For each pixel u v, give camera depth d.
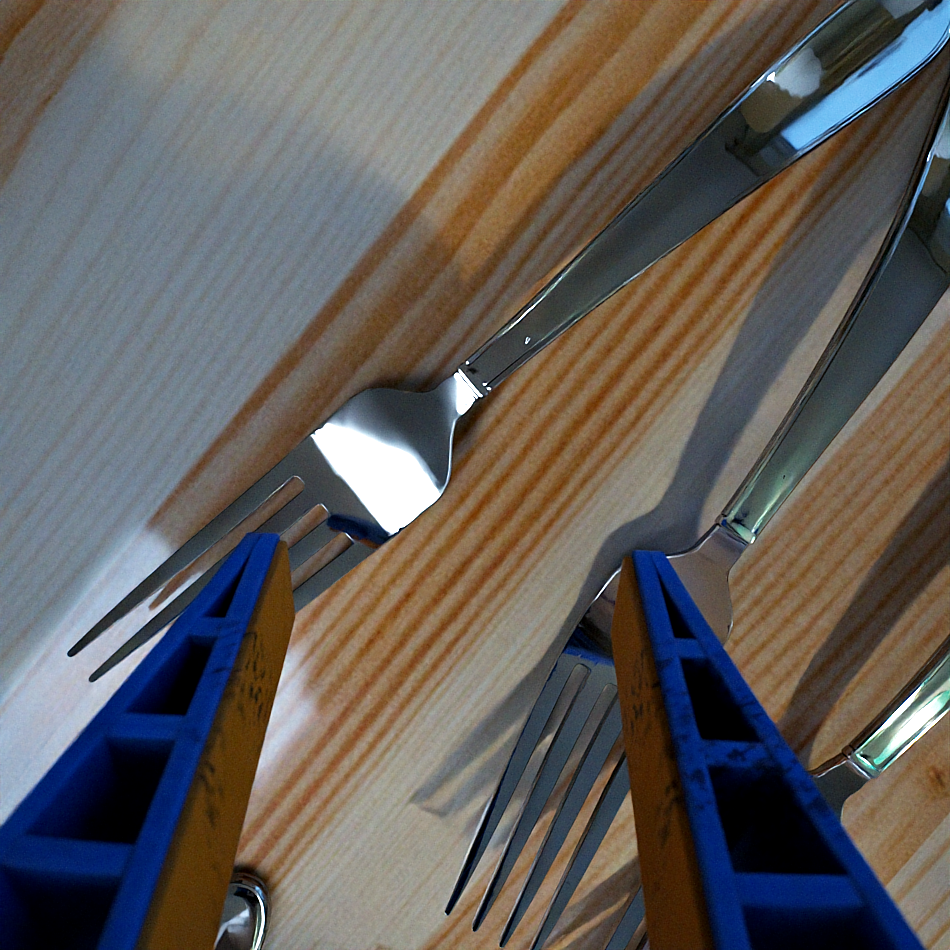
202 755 0.080
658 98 0.163
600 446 0.167
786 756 0.082
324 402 0.166
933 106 0.164
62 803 0.076
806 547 0.168
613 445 0.167
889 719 0.154
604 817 0.162
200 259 0.165
